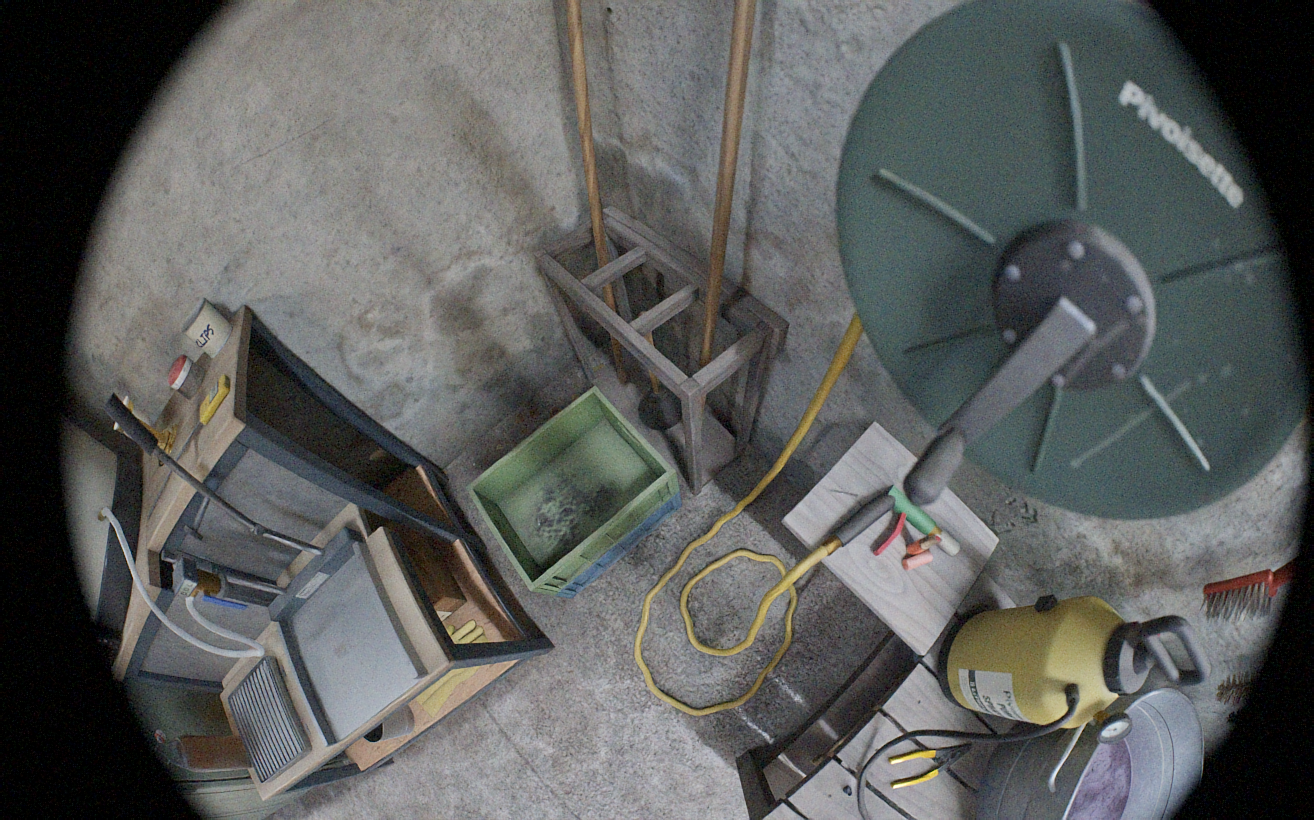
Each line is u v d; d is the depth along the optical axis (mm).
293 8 168
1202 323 84
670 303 721
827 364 676
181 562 216
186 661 280
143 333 253
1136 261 106
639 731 834
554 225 905
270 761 307
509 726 830
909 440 618
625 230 831
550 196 835
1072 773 214
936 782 410
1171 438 126
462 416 1115
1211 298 73
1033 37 79
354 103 384
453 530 918
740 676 896
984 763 408
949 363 267
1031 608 387
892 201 220
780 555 1039
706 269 752
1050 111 101
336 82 331
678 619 973
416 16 337
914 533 566
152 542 224
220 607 348
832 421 775
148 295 237
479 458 1204
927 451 260
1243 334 60
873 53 260
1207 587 174
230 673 396
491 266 859
